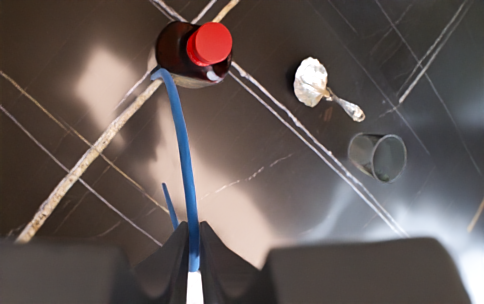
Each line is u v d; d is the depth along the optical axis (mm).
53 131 324
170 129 357
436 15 433
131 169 352
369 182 437
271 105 384
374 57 413
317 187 416
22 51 304
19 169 319
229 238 394
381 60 416
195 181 373
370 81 416
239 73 369
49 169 328
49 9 306
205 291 107
